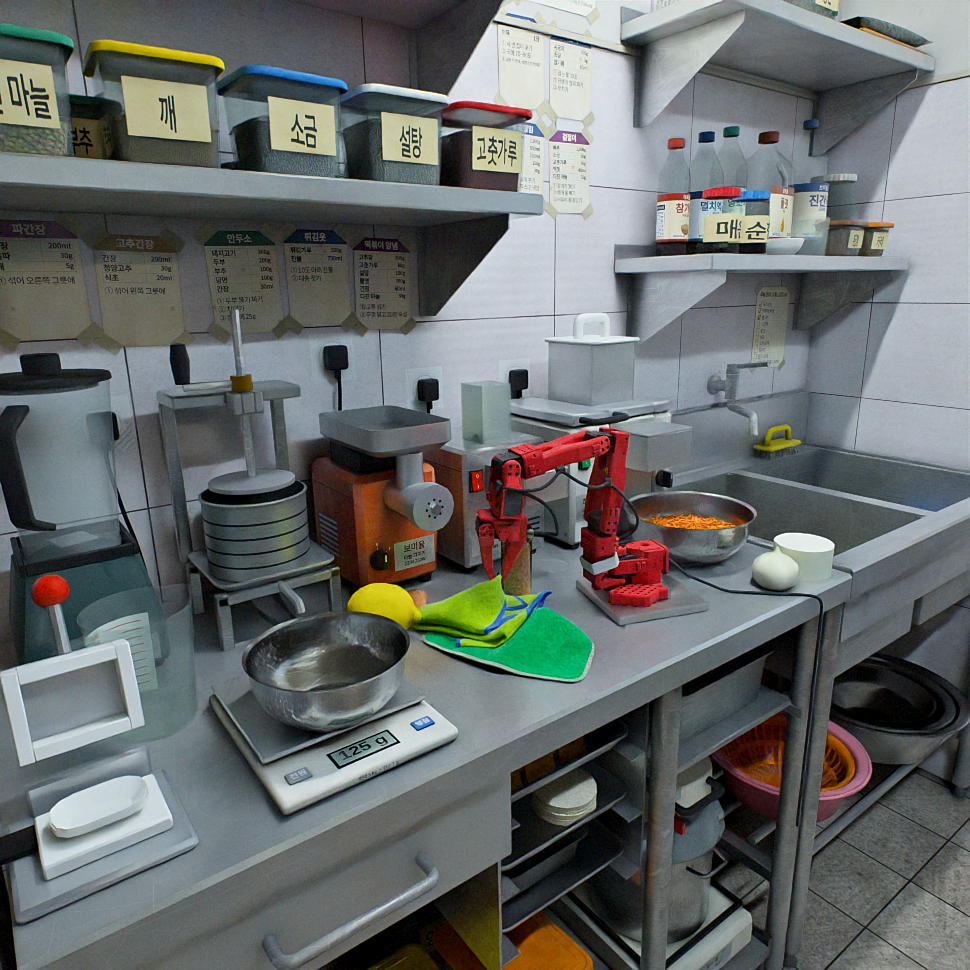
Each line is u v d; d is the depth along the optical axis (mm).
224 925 616
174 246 1009
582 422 1209
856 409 1958
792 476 1971
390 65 1144
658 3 1355
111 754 665
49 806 634
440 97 936
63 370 863
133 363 1009
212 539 962
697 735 1128
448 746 738
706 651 940
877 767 1990
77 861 573
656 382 1678
